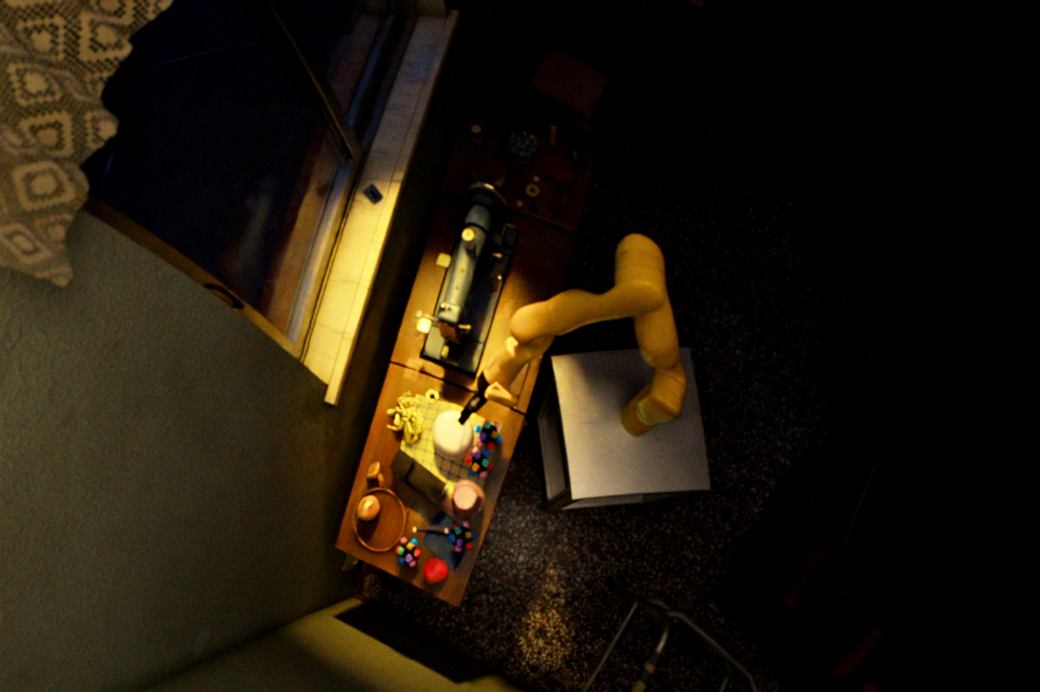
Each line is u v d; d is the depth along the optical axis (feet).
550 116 3.139
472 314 3.626
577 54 2.583
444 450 3.910
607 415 3.458
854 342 2.268
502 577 6.398
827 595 2.743
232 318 2.192
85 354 1.526
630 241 1.492
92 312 1.451
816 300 2.883
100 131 0.875
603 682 6.084
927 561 2.752
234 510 3.101
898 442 2.675
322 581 5.508
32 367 1.344
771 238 2.958
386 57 2.338
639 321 1.955
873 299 2.231
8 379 1.279
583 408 3.542
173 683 3.124
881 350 2.030
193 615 3.167
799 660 3.529
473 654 6.836
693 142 2.999
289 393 3.078
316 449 3.881
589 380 3.441
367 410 4.596
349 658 4.769
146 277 1.582
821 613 2.736
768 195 2.688
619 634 4.564
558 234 3.040
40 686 2.058
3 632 1.731
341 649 4.914
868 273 2.130
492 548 6.358
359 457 4.964
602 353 3.308
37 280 1.174
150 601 2.651
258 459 3.100
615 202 4.057
